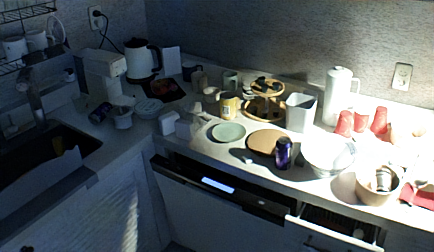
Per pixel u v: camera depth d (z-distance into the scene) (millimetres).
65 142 1331
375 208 949
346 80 1289
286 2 1487
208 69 1745
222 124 1337
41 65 1357
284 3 1493
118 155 1135
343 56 1450
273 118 1410
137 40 1663
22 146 1159
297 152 1207
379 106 1328
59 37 1282
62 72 1330
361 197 972
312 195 1012
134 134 1262
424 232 874
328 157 1147
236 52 1702
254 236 1149
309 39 1496
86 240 1065
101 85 1386
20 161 1160
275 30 1559
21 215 849
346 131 1276
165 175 1224
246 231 1156
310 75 1555
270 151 1193
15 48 1106
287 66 1594
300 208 1110
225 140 1240
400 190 1019
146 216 1356
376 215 928
